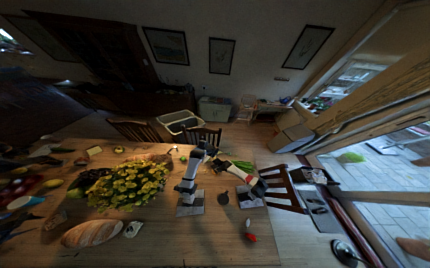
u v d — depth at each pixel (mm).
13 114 2204
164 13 1230
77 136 1915
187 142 1135
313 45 1446
